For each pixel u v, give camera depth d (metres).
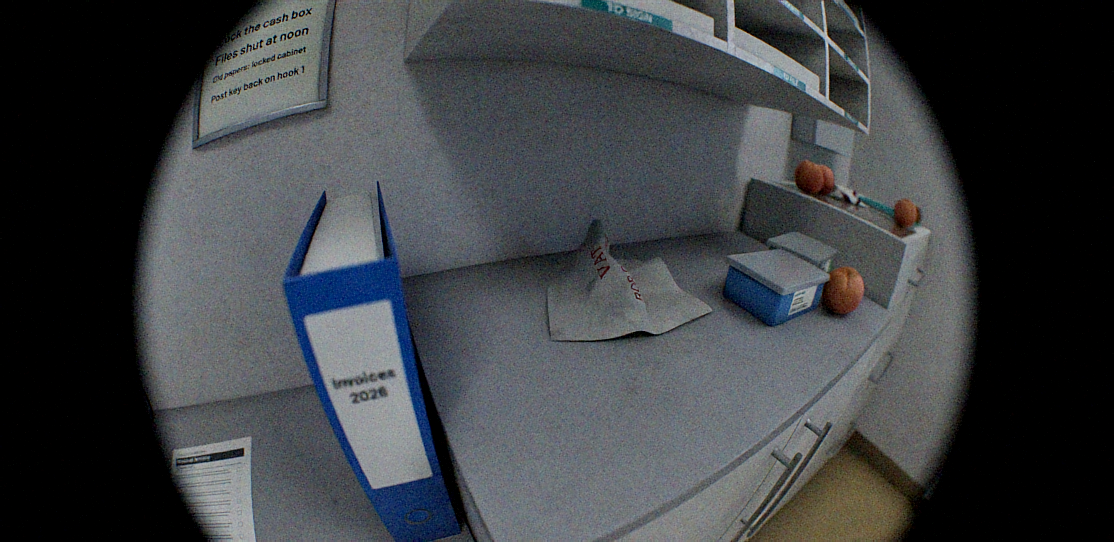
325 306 0.198
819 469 1.194
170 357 0.375
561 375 0.375
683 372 0.383
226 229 0.383
